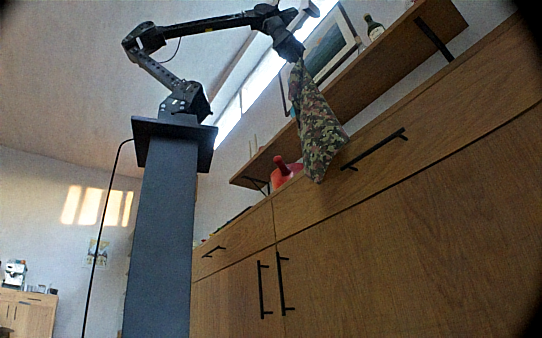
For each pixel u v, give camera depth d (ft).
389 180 1.764
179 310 1.339
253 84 10.050
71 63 9.019
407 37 2.983
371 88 3.655
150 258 1.429
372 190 1.858
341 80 3.509
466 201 1.333
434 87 1.624
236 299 2.988
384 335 1.521
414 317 1.407
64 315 10.838
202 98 2.212
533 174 1.084
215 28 2.879
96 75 9.605
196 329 3.667
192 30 2.863
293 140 4.535
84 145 12.971
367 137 2.001
